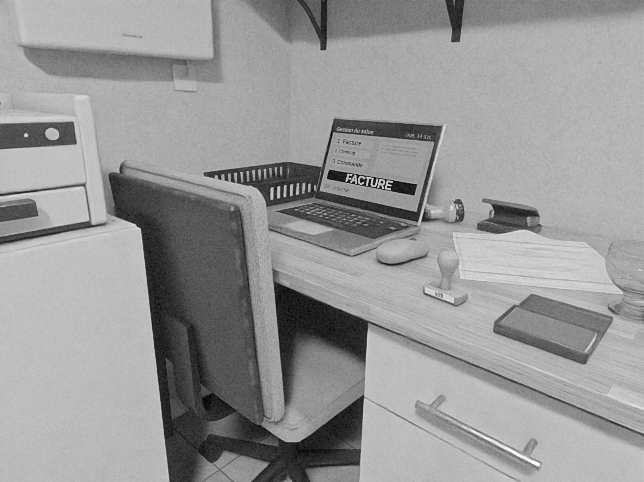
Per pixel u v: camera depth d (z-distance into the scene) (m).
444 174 1.245
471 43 1.119
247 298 0.695
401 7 1.221
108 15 1.009
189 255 0.757
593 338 0.549
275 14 1.448
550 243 0.944
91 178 0.757
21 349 0.694
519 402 0.576
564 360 0.525
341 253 0.864
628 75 0.924
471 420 0.630
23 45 0.924
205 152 1.369
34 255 0.678
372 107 1.353
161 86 1.222
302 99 1.534
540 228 1.025
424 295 0.689
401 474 0.746
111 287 0.779
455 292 0.660
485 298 0.683
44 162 0.700
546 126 1.047
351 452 1.241
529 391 0.563
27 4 0.896
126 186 0.841
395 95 1.293
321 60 1.443
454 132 1.199
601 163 0.990
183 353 0.859
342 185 1.143
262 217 0.661
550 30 0.999
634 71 0.916
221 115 1.382
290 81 1.552
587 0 0.942
